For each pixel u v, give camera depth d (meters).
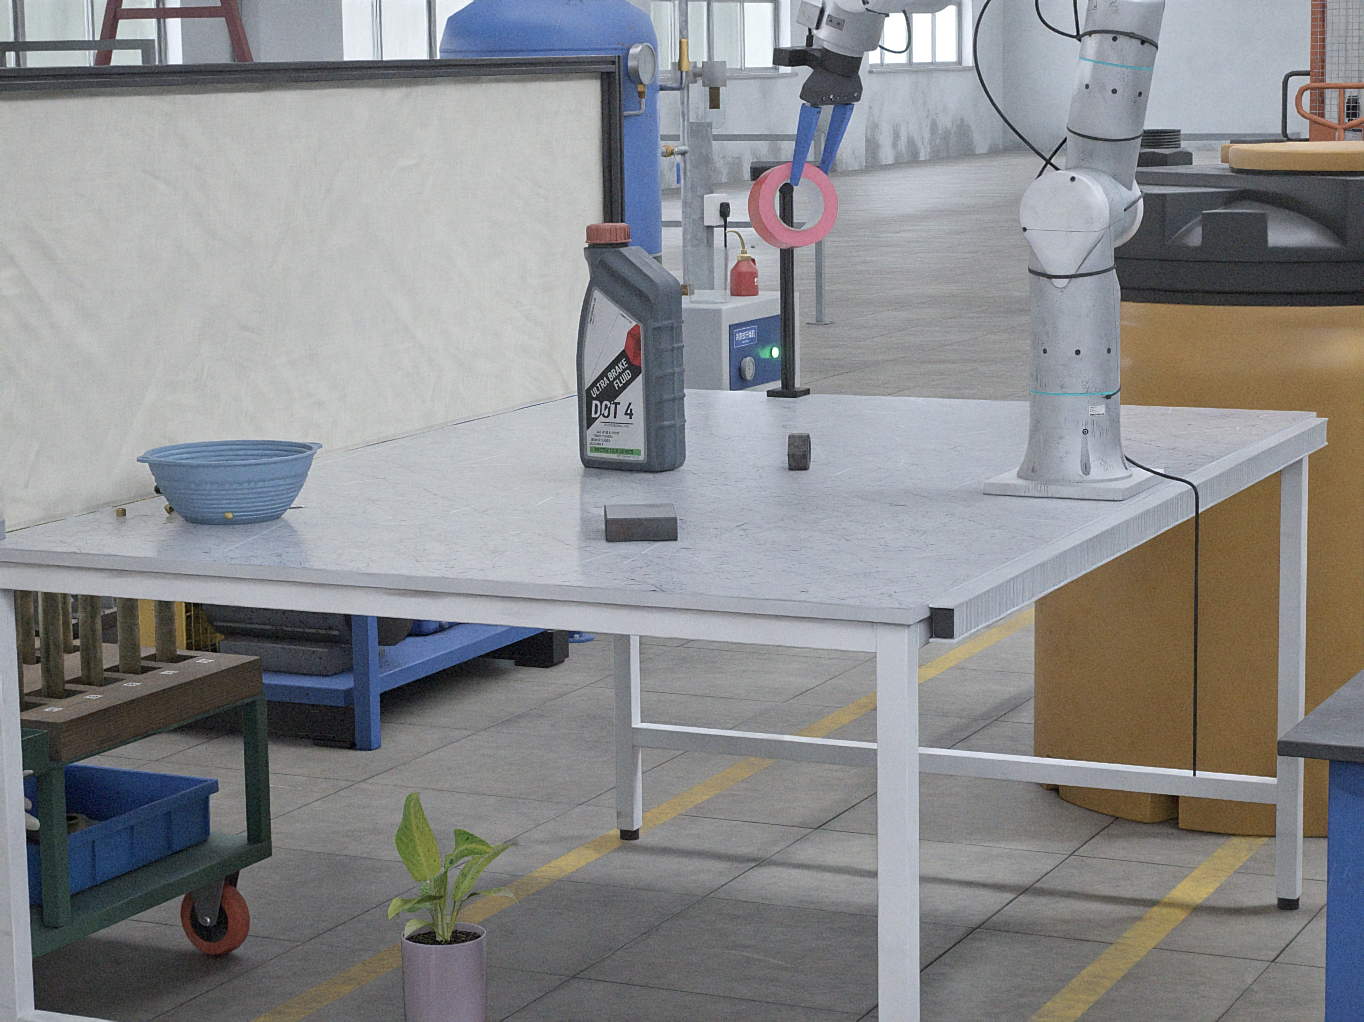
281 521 4.055
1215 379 5.539
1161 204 5.550
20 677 4.598
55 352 4.075
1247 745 5.616
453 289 5.051
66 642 5.037
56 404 4.082
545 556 3.742
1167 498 4.157
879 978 3.452
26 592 4.935
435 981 4.575
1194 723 4.244
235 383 4.476
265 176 4.517
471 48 7.429
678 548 3.786
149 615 6.674
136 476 4.259
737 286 8.362
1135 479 4.193
